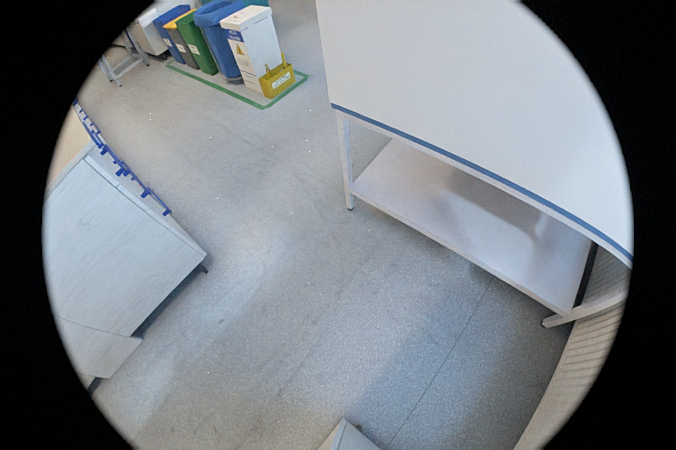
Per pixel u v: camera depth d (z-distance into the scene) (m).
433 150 0.778
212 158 1.840
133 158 1.964
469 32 0.463
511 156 0.615
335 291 1.296
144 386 1.146
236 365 1.171
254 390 1.113
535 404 0.963
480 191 1.224
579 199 0.564
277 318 1.260
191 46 2.199
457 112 0.624
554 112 0.469
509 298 1.192
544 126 0.505
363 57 0.670
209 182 1.730
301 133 1.866
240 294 1.335
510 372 1.042
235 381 1.137
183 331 1.267
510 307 1.172
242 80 2.313
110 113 2.402
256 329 1.243
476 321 1.162
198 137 1.977
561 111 0.457
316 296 1.293
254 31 1.736
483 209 1.176
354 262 1.359
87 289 0.870
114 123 2.284
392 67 0.641
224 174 1.750
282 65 2.093
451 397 1.027
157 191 1.749
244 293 1.336
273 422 1.045
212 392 1.120
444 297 1.230
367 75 0.710
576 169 0.520
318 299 1.285
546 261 1.029
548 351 1.057
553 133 0.502
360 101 0.805
